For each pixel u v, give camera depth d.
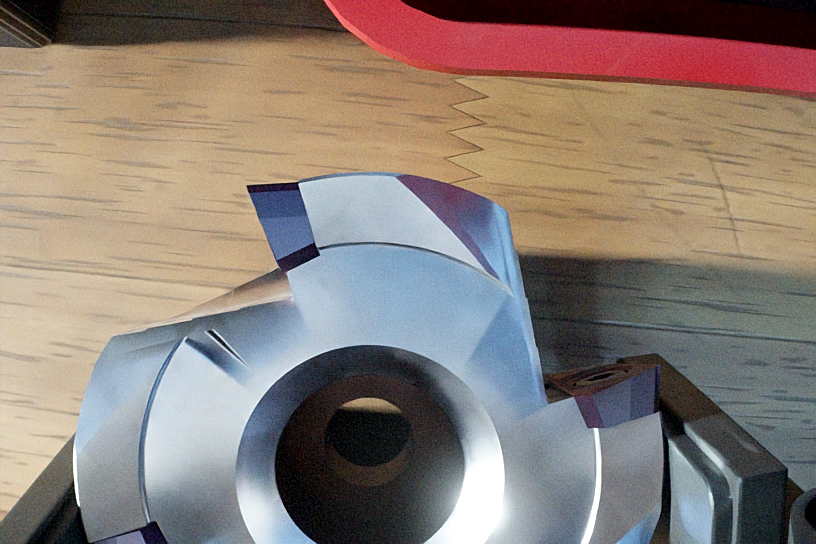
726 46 0.104
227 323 0.081
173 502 0.081
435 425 0.099
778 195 0.130
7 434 0.126
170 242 0.126
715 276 0.130
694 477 0.073
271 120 0.127
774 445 0.131
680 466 0.077
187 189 0.126
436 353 0.082
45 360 0.126
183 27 0.126
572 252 0.129
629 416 0.080
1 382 0.126
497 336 0.082
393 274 0.081
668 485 0.081
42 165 0.125
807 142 0.130
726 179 0.130
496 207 0.082
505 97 0.128
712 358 0.130
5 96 0.125
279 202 0.078
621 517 0.081
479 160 0.128
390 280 0.081
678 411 0.084
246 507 0.082
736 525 0.068
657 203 0.129
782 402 0.131
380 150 0.127
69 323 0.126
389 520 0.098
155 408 0.081
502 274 0.081
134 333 0.082
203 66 0.126
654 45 0.104
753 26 0.126
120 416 0.079
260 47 0.126
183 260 0.127
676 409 0.084
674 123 0.129
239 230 0.127
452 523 0.085
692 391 0.088
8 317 0.126
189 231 0.127
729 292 0.130
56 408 0.126
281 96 0.127
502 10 0.124
